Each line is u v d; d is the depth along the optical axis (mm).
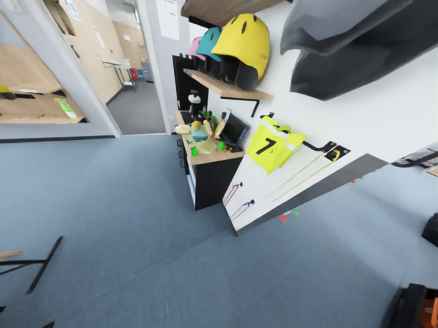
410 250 1268
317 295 879
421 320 803
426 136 205
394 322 832
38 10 1003
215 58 534
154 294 763
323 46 160
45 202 1080
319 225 1314
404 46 169
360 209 1594
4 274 753
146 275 820
